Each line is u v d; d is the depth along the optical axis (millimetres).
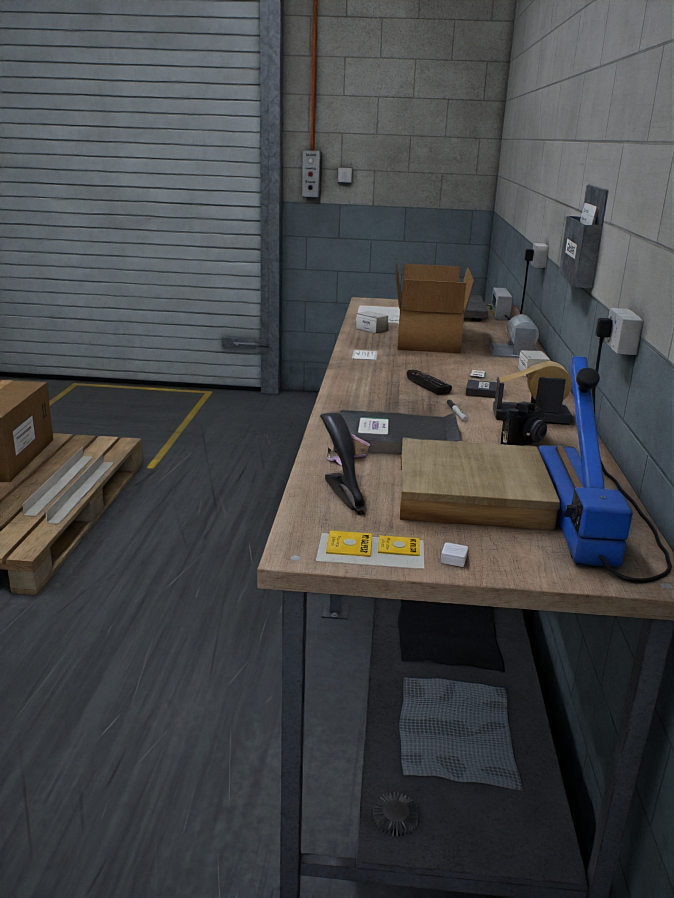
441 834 1661
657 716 1443
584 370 1494
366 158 4508
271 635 2604
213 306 4847
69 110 4485
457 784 1792
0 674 2373
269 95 4333
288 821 1554
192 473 3806
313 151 4458
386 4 4201
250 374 4997
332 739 2167
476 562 1350
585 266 2106
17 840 1827
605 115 2110
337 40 4288
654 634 1315
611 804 1464
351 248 4711
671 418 1470
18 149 4588
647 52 1768
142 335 4966
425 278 2880
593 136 2231
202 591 2837
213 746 2126
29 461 3500
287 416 4616
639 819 1503
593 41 2307
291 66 4358
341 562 1332
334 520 1478
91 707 2252
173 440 4198
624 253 1847
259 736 2168
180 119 4445
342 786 2012
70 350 5042
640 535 1465
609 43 2117
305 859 1613
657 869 1395
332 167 4543
